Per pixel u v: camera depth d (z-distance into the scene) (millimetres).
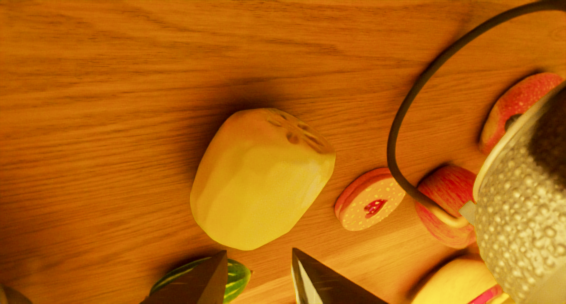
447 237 365
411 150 341
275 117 202
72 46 158
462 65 291
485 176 200
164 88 190
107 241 242
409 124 311
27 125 171
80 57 162
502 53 305
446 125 340
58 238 222
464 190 356
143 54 174
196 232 277
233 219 196
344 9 208
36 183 192
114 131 193
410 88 281
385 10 221
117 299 287
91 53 163
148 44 172
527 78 343
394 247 480
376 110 279
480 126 371
